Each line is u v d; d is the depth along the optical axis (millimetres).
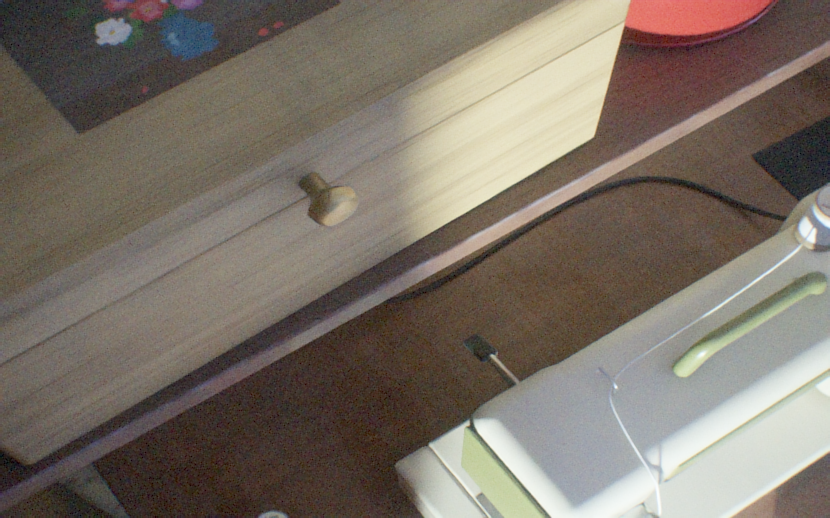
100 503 1103
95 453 444
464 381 960
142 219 348
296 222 394
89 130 364
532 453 643
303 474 922
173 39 381
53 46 380
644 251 1020
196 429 940
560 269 1011
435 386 958
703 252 1019
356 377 962
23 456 421
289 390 957
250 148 360
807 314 684
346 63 376
